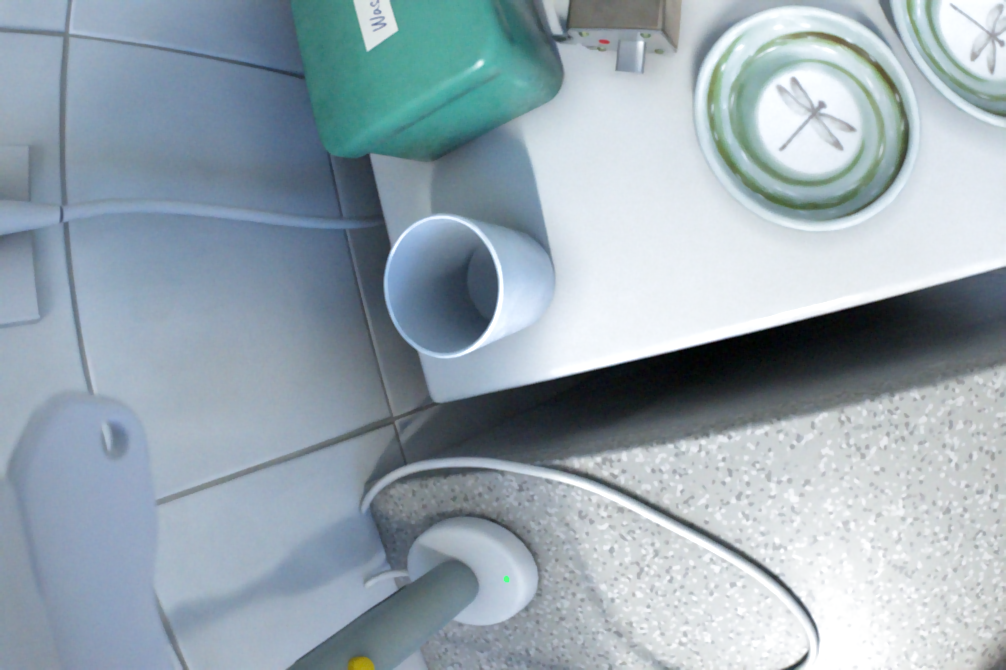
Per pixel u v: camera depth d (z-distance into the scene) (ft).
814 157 0.716
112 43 0.815
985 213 0.626
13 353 0.623
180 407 0.869
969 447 0.650
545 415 1.560
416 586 0.904
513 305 0.819
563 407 1.621
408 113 0.762
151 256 0.868
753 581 0.827
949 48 0.585
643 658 0.932
